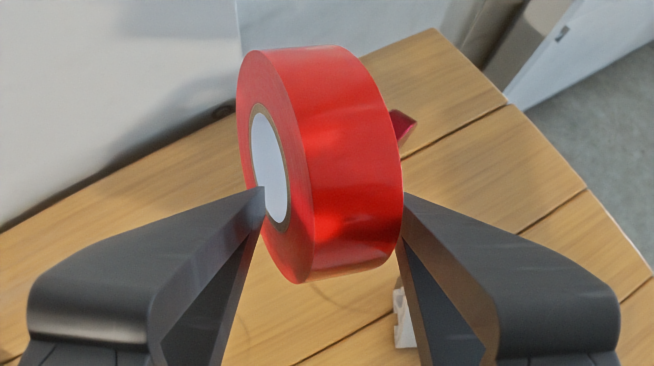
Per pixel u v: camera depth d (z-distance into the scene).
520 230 0.390
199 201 0.383
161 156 0.393
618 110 1.477
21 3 0.205
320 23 0.543
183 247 0.093
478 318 0.079
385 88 0.422
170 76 0.339
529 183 0.402
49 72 0.264
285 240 0.137
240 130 0.164
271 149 0.155
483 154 0.408
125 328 0.071
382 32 0.639
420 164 0.402
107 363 0.069
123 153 0.401
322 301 0.364
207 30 0.313
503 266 0.085
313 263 0.119
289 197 0.125
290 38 0.541
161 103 0.365
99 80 0.298
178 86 0.357
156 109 0.369
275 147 0.155
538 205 0.397
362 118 0.111
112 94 0.320
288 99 0.110
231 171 0.392
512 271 0.083
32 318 0.071
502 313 0.071
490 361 0.073
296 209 0.121
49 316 0.071
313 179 0.108
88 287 0.073
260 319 0.358
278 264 0.151
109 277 0.077
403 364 0.352
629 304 0.373
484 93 0.427
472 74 0.432
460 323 0.111
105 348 0.072
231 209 0.119
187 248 0.093
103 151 0.380
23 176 0.343
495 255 0.090
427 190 0.395
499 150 0.410
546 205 0.397
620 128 1.456
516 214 0.393
